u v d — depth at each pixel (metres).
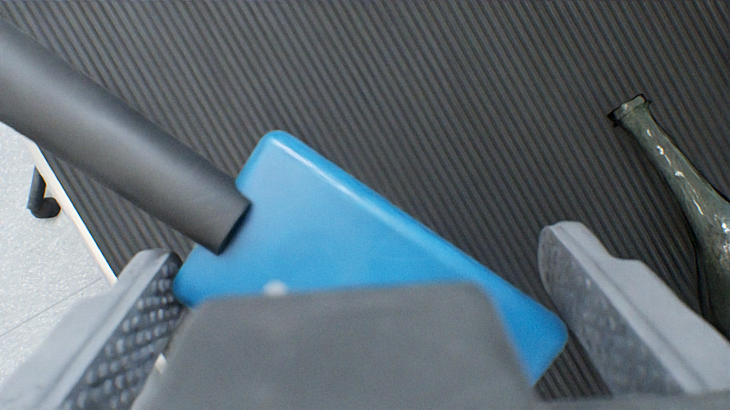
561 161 0.339
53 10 0.337
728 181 0.339
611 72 0.336
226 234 0.128
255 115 0.339
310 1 0.335
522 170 0.340
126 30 0.337
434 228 0.342
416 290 0.052
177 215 0.127
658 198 0.340
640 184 0.339
